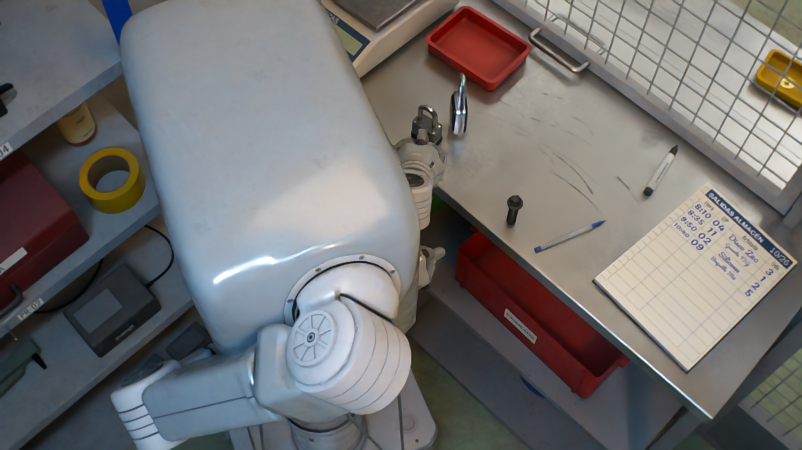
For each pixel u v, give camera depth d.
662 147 1.513
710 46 1.640
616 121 1.541
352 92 0.894
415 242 0.852
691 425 1.364
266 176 0.833
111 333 1.682
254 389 0.808
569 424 2.095
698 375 1.294
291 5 0.951
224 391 0.856
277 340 0.819
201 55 0.911
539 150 1.505
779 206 1.433
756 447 1.989
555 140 1.517
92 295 1.720
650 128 1.534
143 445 0.956
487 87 1.559
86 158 1.523
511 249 1.407
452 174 1.477
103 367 1.705
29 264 1.349
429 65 1.601
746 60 1.624
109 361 1.712
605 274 1.370
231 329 0.839
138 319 1.723
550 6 1.685
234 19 0.939
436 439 2.030
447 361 2.178
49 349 1.722
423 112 1.544
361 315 0.777
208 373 0.866
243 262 0.794
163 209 0.842
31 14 1.223
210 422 0.887
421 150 1.322
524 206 1.446
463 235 1.954
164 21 0.939
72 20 1.216
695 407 1.274
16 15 1.222
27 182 1.365
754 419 1.918
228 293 0.795
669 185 1.472
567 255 1.400
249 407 0.843
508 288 1.883
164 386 0.914
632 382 1.778
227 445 2.177
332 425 1.679
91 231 1.445
